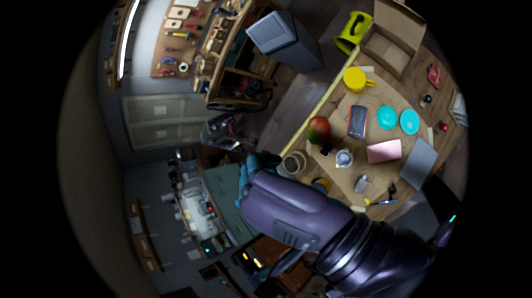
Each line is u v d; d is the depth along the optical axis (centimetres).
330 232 6.9
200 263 130.5
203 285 103.4
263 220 9.9
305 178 62.0
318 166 56.1
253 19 80.1
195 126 224.4
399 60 19.8
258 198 10.2
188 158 212.7
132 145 148.5
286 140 170.2
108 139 96.5
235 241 141.5
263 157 14.8
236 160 266.2
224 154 271.2
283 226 8.7
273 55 95.9
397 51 18.6
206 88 121.2
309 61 103.2
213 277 110.6
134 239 85.4
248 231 160.4
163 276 81.8
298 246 8.4
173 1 44.4
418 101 19.0
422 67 12.2
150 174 184.6
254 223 11.0
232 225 157.1
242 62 173.5
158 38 72.5
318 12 90.0
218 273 118.5
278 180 9.7
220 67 106.7
